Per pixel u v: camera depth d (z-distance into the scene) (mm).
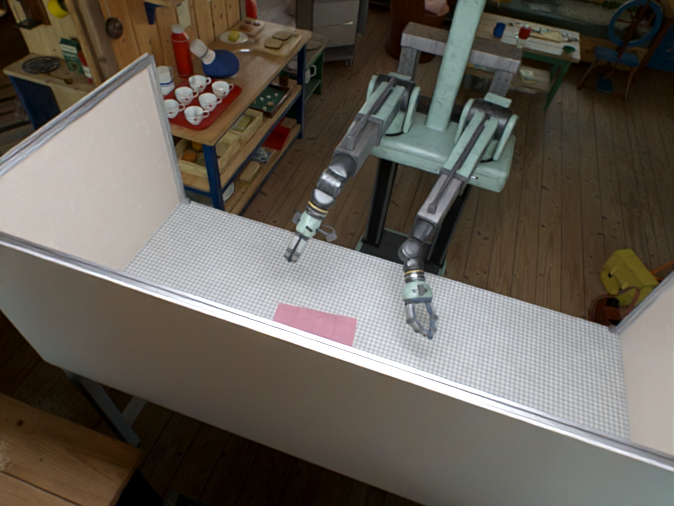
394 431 885
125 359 1078
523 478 853
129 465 1126
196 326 829
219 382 993
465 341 1465
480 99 1522
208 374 979
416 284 1303
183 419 2014
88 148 1227
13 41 4031
